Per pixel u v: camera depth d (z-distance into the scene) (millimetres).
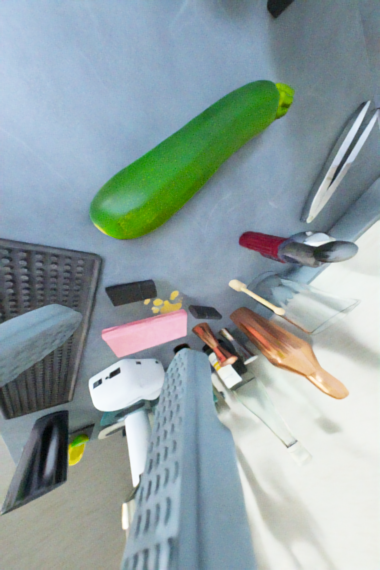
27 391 251
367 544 240
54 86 89
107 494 570
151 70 99
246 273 294
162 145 102
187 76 106
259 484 376
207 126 102
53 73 86
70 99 94
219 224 197
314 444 304
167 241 183
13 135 94
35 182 110
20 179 106
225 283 288
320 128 168
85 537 486
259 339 306
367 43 158
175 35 94
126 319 243
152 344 304
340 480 271
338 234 298
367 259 278
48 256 140
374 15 141
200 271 239
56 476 268
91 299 183
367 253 278
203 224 187
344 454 271
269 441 370
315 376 245
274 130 151
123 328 240
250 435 409
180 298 263
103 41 86
